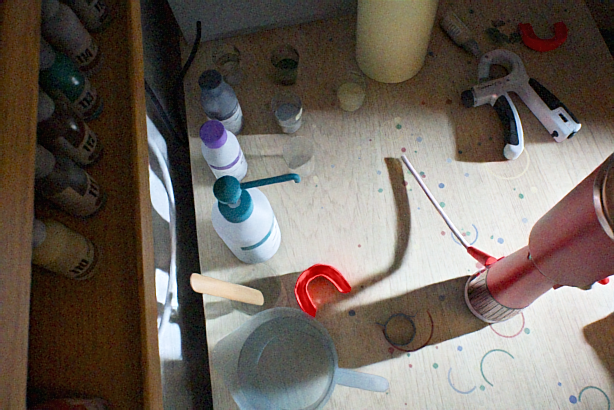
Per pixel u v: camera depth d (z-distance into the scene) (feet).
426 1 1.781
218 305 1.906
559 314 1.807
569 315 1.804
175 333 1.856
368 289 1.889
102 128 1.078
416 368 1.773
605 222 0.875
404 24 1.862
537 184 1.998
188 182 2.524
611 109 2.099
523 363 1.754
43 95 0.860
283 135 2.162
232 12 2.235
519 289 1.422
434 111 2.154
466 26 2.217
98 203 0.978
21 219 0.562
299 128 2.170
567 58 2.207
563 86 2.156
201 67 2.328
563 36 2.224
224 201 1.471
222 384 1.798
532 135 2.080
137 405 0.862
